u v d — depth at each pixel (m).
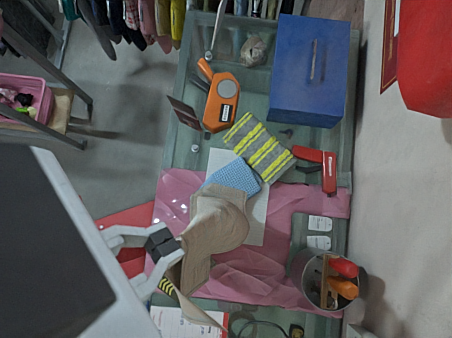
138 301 0.157
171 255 0.192
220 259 0.678
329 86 0.650
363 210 0.627
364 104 0.692
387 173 0.542
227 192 0.667
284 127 1.141
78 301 0.073
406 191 0.473
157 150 1.685
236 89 0.690
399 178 0.498
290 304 0.666
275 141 0.678
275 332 1.036
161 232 0.199
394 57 0.566
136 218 1.618
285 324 1.041
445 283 0.363
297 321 1.042
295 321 1.023
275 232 0.688
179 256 0.195
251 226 0.689
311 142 1.113
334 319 0.669
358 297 0.600
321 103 0.644
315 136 1.116
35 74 1.739
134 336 0.145
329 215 0.687
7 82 1.477
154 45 1.774
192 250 0.273
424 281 0.403
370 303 0.547
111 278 0.156
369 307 0.549
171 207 0.693
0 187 0.078
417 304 0.412
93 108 1.715
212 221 0.291
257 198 0.698
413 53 0.314
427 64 0.293
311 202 0.699
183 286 0.316
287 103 0.643
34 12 1.497
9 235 0.071
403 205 0.476
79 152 1.678
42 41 1.666
